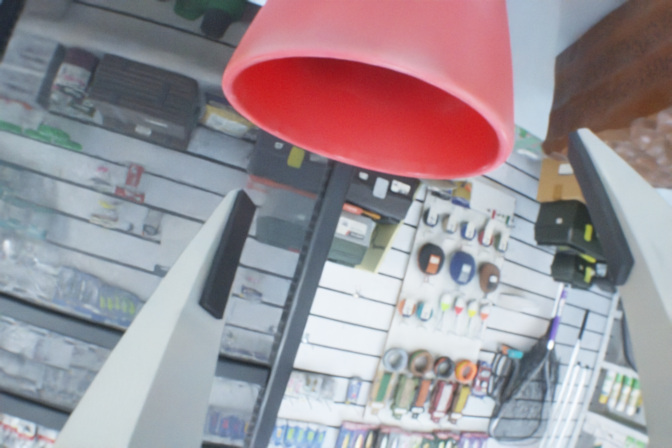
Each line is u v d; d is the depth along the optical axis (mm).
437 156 171
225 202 92
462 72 92
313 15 95
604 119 133
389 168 187
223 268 82
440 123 171
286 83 169
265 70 153
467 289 1643
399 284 1563
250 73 142
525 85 237
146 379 61
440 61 90
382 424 1564
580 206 1360
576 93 157
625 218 50
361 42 89
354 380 1495
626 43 123
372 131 188
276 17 102
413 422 1588
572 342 1906
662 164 132
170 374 65
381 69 186
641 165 145
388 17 90
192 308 74
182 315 71
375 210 1258
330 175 452
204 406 72
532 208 1773
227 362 438
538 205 1785
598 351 2009
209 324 78
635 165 148
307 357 1458
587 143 63
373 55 88
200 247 83
